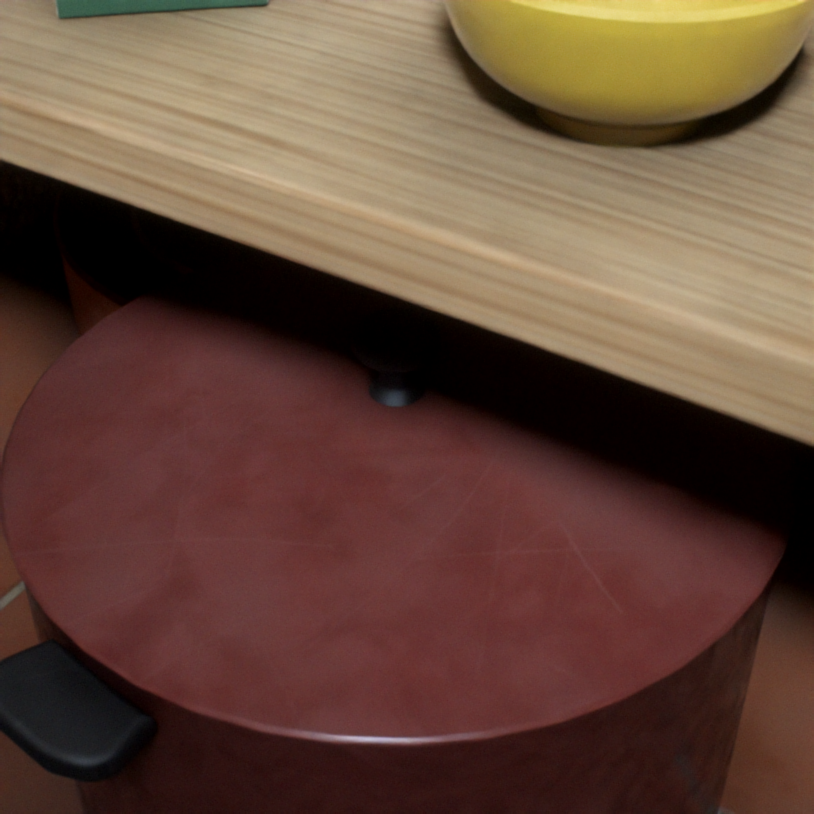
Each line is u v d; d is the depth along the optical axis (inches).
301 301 23.27
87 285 31.46
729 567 19.53
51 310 34.94
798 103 16.31
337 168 15.18
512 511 19.60
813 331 13.02
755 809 24.02
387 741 17.56
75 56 17.27
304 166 15.22
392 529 19.34
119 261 35.89
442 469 20.10
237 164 15.28
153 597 18.96
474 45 14.87
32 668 19.12
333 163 15.26
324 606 18.59
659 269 13.76
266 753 18.13
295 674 18.07
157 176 15.85
